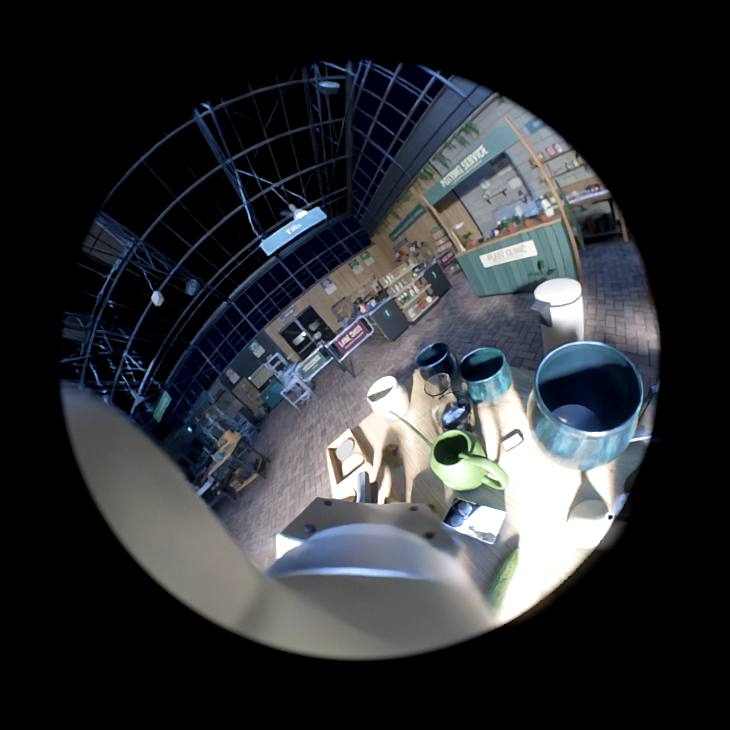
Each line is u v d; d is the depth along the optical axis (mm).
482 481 263
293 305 7070
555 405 242
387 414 628
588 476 98
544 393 253
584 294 837
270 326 6957
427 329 3132
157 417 2766
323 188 4696
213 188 2199
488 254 1814
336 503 97
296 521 64
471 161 1010
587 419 158
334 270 7242
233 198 2907
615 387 97
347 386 3594
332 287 7365
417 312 3756
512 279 1750
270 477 2499
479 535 170
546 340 801
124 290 1856
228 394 6865
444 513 275
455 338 2267
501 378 343
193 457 6230
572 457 108
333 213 6311
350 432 768
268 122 1348
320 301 7355
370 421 768
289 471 2323
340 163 3919
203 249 3507
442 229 4156
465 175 1246
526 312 1498
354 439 673
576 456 102
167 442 5140
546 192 1131
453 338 2305
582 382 182
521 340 1330
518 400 353
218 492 2400
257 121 1219
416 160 2697
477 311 2347
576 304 485
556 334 678
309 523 65
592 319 679
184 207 1982
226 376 6660
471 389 399
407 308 3918
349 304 7221
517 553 100
